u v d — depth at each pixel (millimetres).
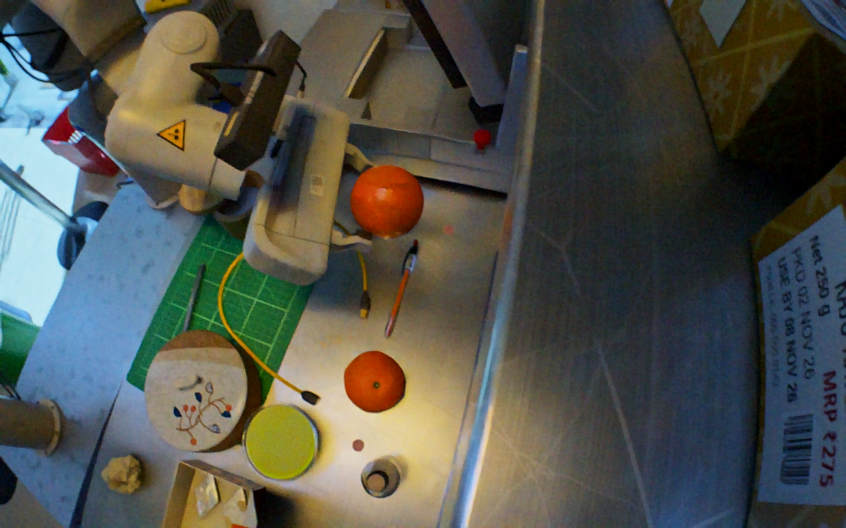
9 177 1094
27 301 1452
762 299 65
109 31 293
